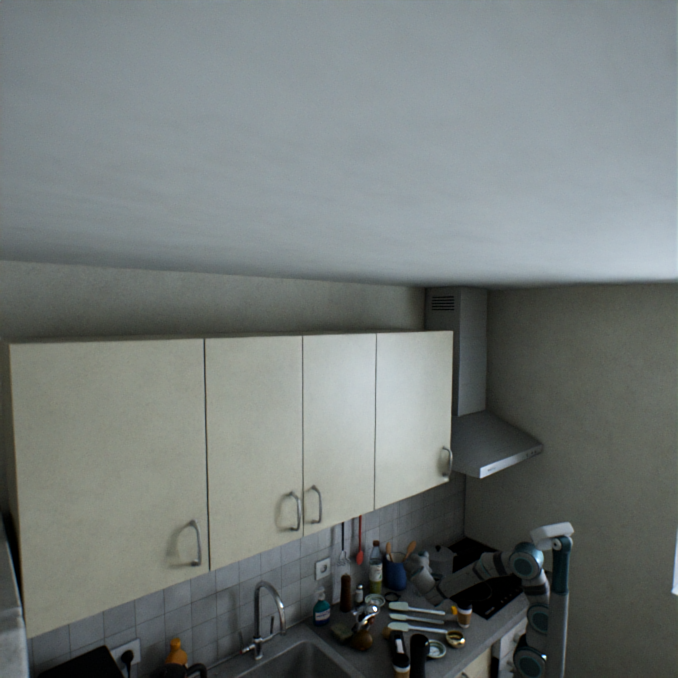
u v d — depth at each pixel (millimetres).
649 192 541
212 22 231
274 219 717
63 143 395
